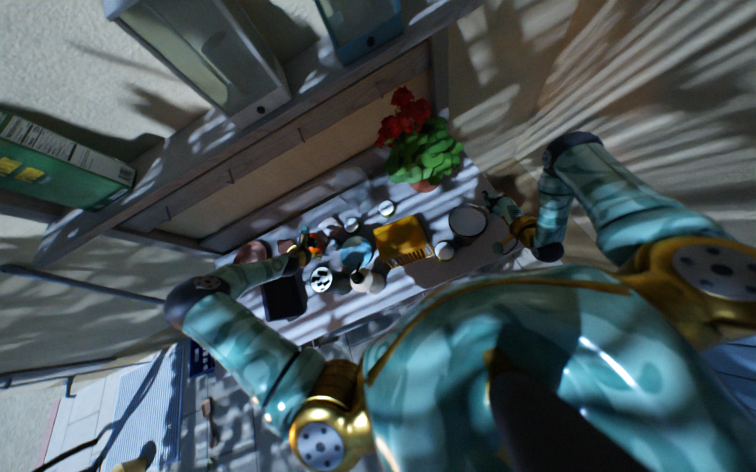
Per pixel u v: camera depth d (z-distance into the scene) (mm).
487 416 166
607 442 75
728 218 534
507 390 136
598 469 64
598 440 75
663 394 129
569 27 662
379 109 676
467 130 903
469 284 215
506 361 176
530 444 87
